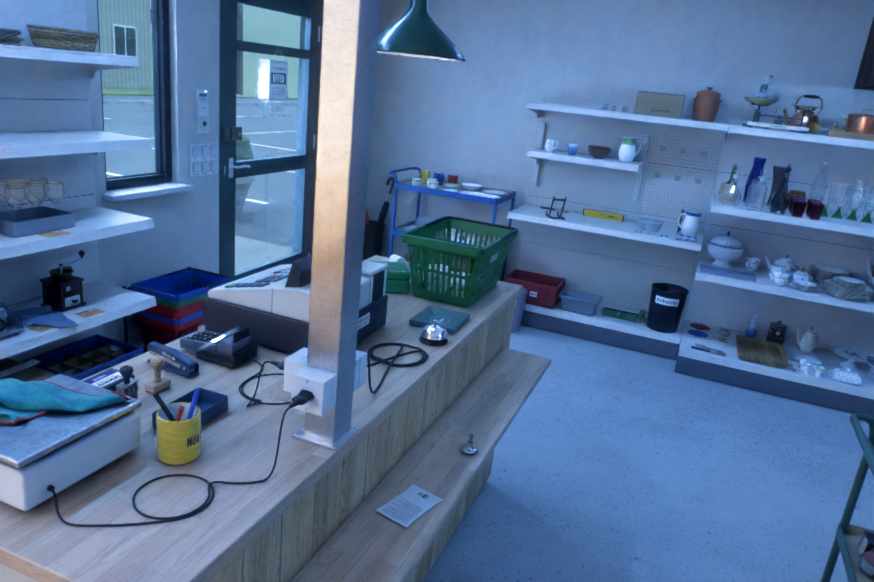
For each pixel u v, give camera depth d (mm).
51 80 2867
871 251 4461
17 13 2674
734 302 4864
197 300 3535
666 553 2650
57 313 2854
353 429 1491
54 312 2903
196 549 1086
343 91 1217
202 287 3565
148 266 3694
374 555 1468
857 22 4228
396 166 5663
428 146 5512
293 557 1367
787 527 2900
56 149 2566
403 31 1988
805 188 4516
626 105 4861
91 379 1556
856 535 2109
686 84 4680
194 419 1291
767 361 4266
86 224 2876
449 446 1938
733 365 4304
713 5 4502
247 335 1774
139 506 1174
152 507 1175
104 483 1225
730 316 4898
